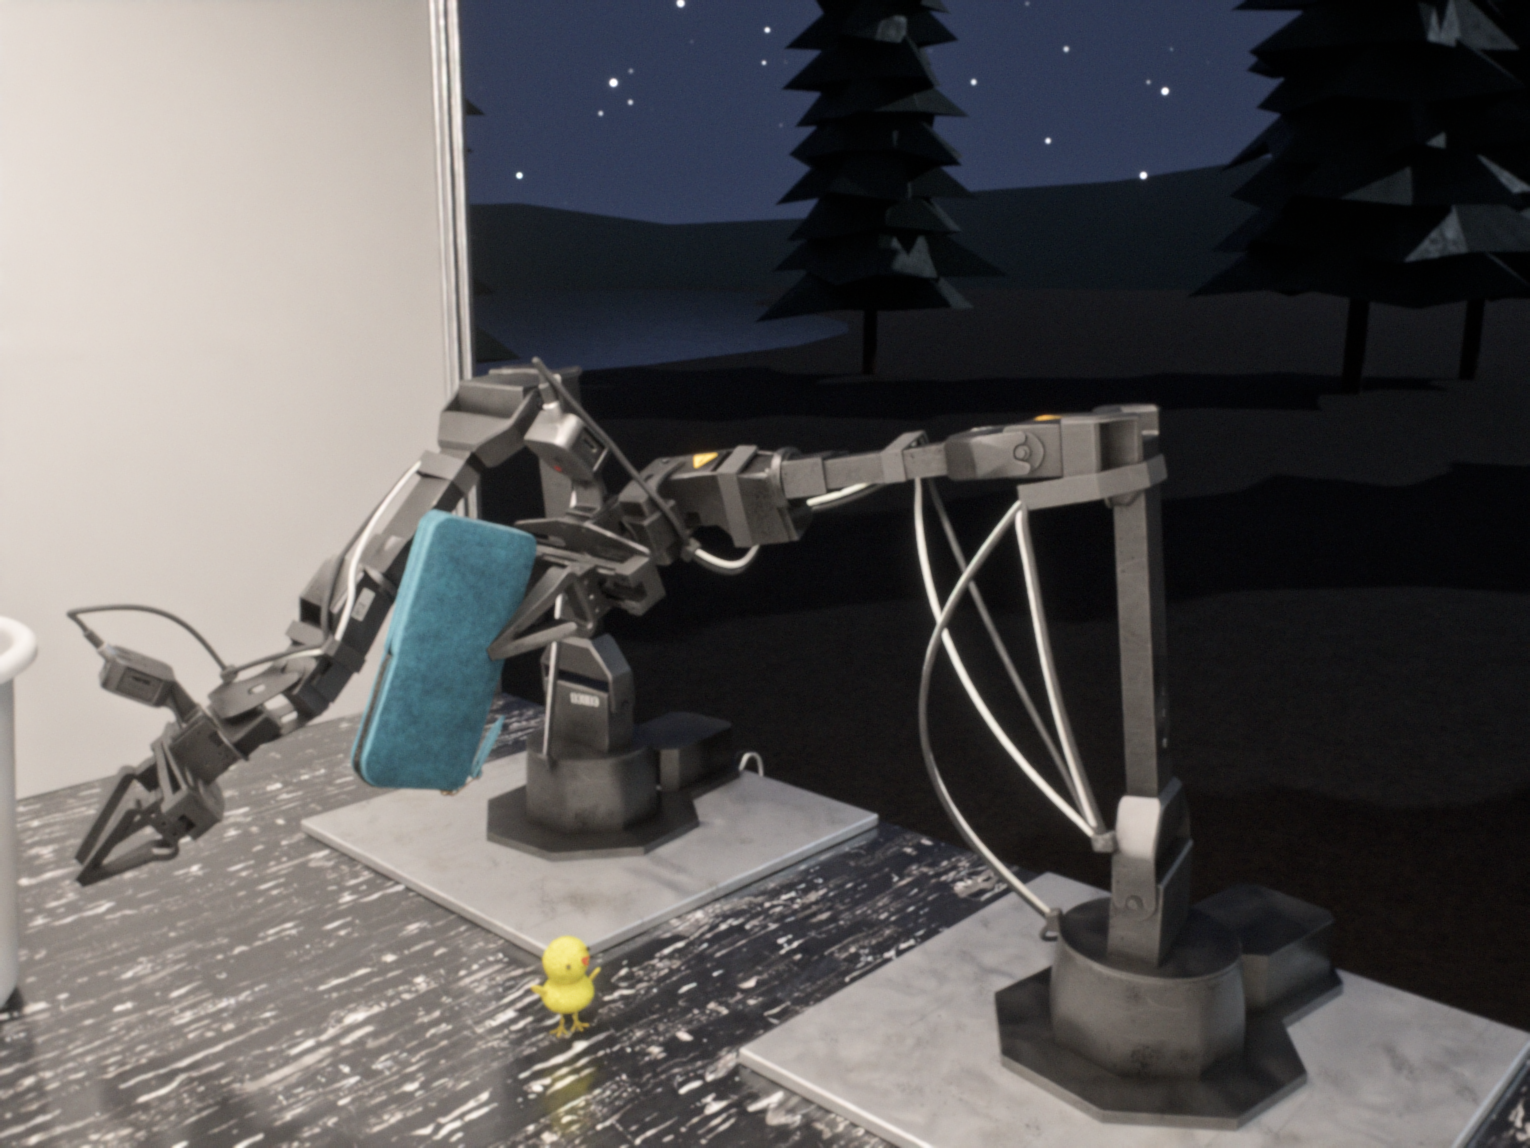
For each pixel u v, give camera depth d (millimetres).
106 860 1312
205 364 1534
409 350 1719
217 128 1504
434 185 1709
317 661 1100
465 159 1701
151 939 1160
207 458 1551
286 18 1541
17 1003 1059
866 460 990
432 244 1720
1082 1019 949
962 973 1087
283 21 1539
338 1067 977
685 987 1087
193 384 1527
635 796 1341
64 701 1477
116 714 1520
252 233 1550
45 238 1395
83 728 1496
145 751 1550
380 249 1669
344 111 1608
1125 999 923
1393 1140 882
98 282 1438
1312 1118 904
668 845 1323
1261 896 1100
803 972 1112
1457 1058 974
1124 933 936
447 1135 901
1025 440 900
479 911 1186
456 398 1248
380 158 1651
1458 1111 912
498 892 1222
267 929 1178
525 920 1170
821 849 1340
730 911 1216
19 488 1412
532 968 1116
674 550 1056
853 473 997
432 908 1218
